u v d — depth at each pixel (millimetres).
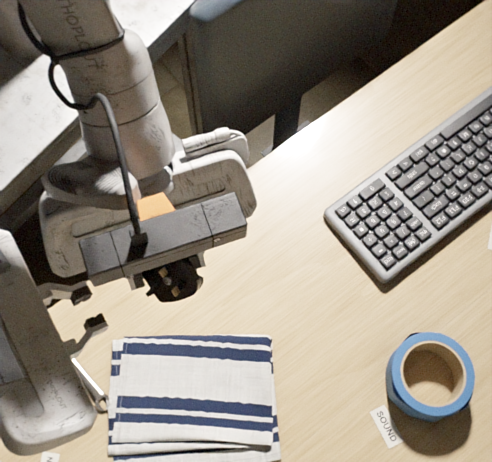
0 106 1068
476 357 953
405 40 2017
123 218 642
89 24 512
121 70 548
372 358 954
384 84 1107
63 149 1092
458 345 911
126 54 543
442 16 2045
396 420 925
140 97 569
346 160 1060
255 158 1889
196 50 935
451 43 1132
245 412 923
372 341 962
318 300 983
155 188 629
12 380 493
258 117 1182
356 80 1972
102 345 964
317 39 1102
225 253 1010
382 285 990
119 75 550
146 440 911
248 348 947
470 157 1035
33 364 615
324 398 936
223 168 642
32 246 1806
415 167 1032
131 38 558
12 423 580
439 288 988
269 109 1186
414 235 997
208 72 973
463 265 1000
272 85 1124
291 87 1175
